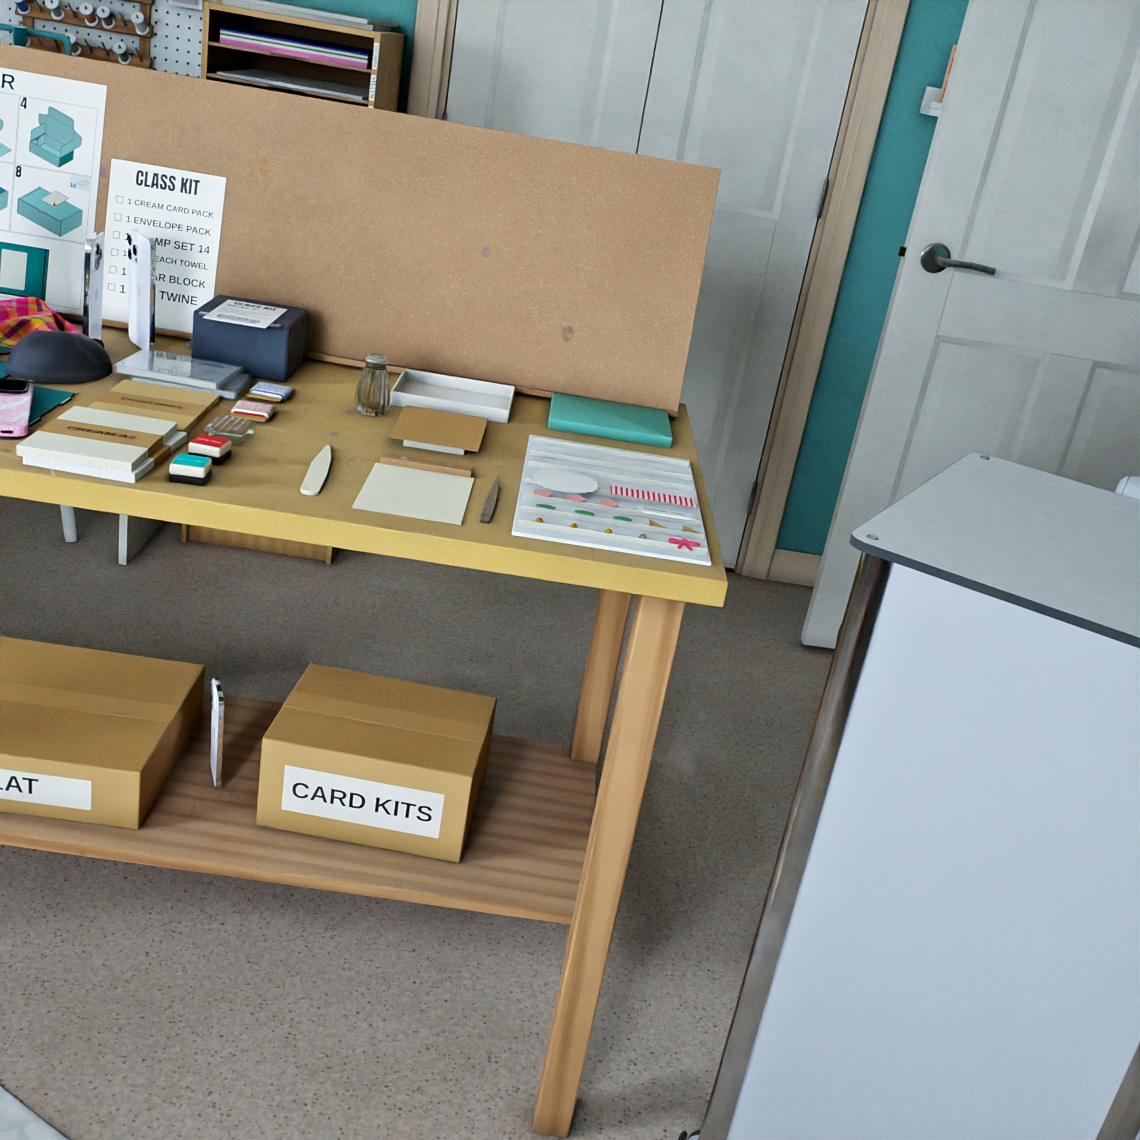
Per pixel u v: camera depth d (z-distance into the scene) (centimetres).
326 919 183.4
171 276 165.5
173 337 167.2
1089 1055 117.1
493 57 286.5
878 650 117.7
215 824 165.1
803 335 309.8
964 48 245.9
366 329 167.5
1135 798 108.6
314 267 165.8
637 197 164.9
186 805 167.8
